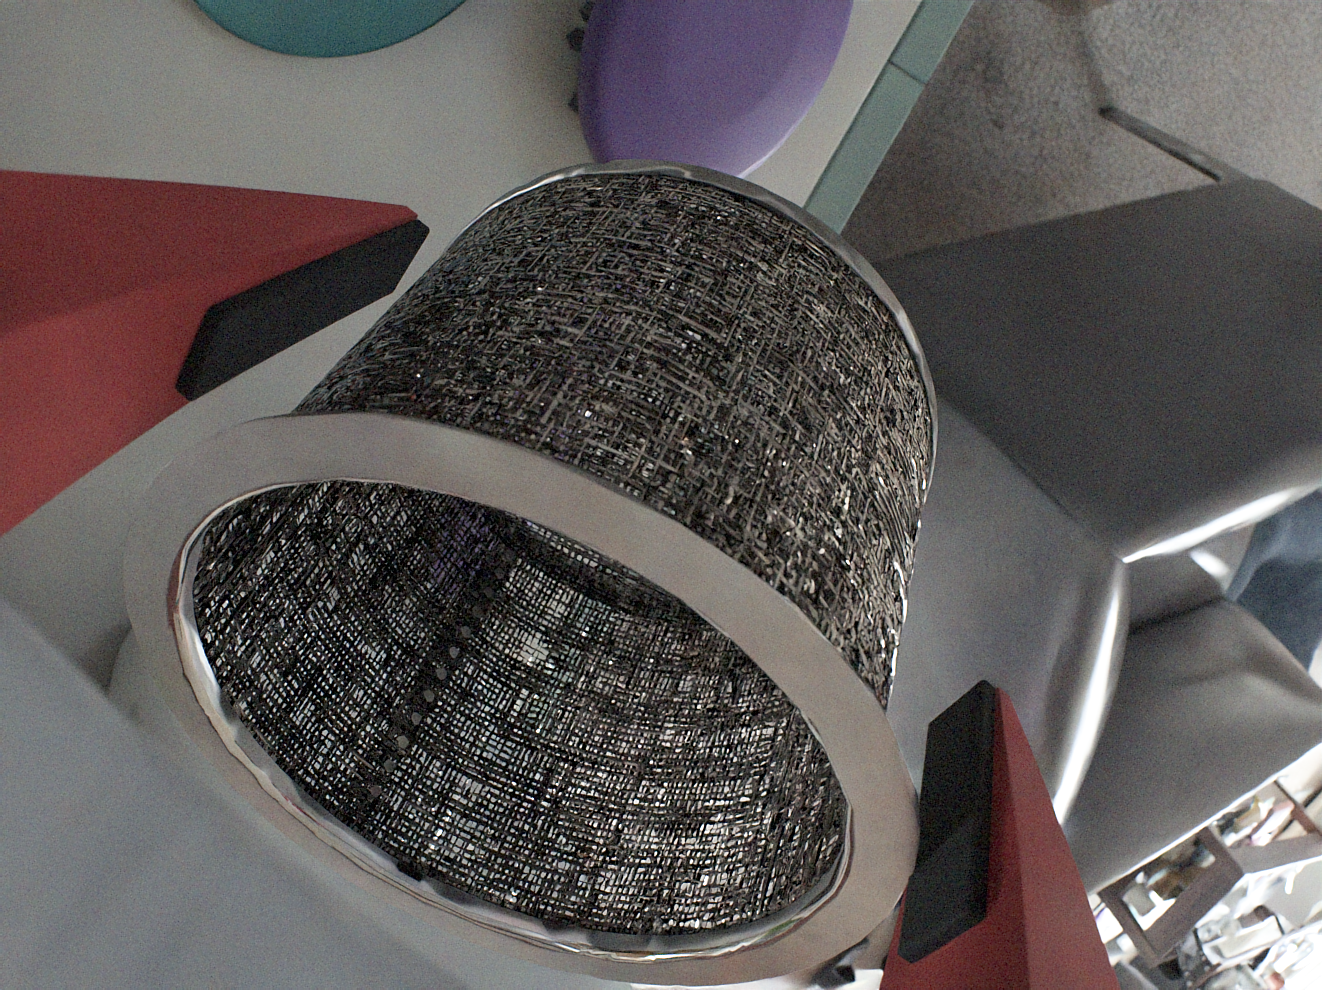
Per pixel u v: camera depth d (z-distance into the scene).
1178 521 0.706
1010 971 0.066
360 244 0.086
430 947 0.243
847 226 1.324
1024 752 0.092
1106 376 0.816
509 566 0.153
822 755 0.116
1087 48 1.270
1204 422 0.763
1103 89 1.323
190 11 0.217
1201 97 1.394
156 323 0.063
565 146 0.280
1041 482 0.743
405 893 0.117
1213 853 2.743
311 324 0.085
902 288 0.952
